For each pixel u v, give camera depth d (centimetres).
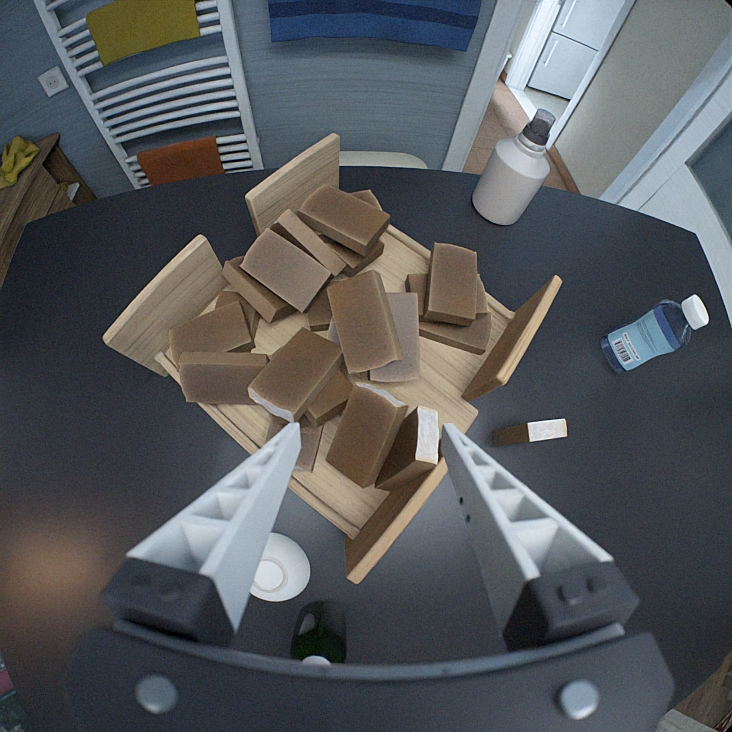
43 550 34.5
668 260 58.9
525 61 186.4
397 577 39.1
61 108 57.2
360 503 37.4
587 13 124.8
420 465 28.9
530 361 48.5
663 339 36.6
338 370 37.6
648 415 47.4
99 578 35.0
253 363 35.2
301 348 36.0
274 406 31.6
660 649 33.9
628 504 42.9
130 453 41.0
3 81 35.0
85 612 32.7
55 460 39.2
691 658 31.8
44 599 31.7
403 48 64.7
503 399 46.6
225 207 53.2
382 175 57.0
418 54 66.4
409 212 54.7
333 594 38.0
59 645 29.3
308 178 41.8
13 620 28.3
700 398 49.3
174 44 53.3
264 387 32.6
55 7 23.0
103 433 41.4
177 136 85.2
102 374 43.8
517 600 5.1
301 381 33.6
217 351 36.8
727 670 80.8
